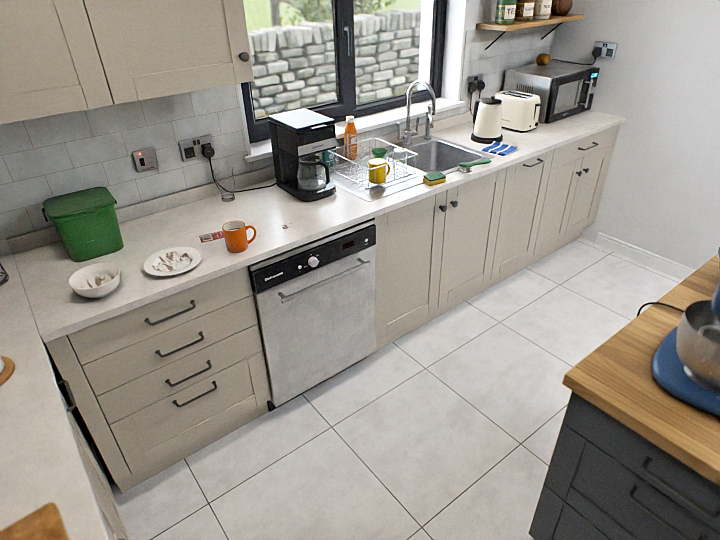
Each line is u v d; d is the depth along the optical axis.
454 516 1.882
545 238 3.182
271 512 1.914
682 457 1.072
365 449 2.146
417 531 1.838
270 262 1.847
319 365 2.280
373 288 2.283
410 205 2.224
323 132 2.040
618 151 3.212
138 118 1.916
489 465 2.064
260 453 2.142
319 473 2.052
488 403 2.345
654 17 2.782
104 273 1.650
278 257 1.861
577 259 3.400
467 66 2.902
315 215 2.048
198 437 2.027
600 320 2.842
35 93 1.418
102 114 1.833
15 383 1.275
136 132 1.933
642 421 1.124
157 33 1.551
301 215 2.052
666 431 1.100
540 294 3.069
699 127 2.798
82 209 1.684
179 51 1.612
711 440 1.077
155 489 2.009
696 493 1.099
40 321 1.492
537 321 2.849
